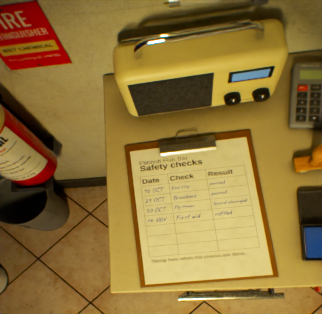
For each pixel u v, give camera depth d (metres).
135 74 0.570
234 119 0.692
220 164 0.674
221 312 1.387
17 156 0.842
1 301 1.520
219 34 0.530
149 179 0.688
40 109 0.896
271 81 0.608
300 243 0.630
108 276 1.477
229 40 0.555
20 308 1.503
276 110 0.684
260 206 0.649
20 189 1.015
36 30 0.616
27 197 1.521
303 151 0.661
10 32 0.619
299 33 0.652
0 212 1.363
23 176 0.940
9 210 1.437
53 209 1.359
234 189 0.661
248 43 0.550
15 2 0.559
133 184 0.692
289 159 0.662
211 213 0.658
